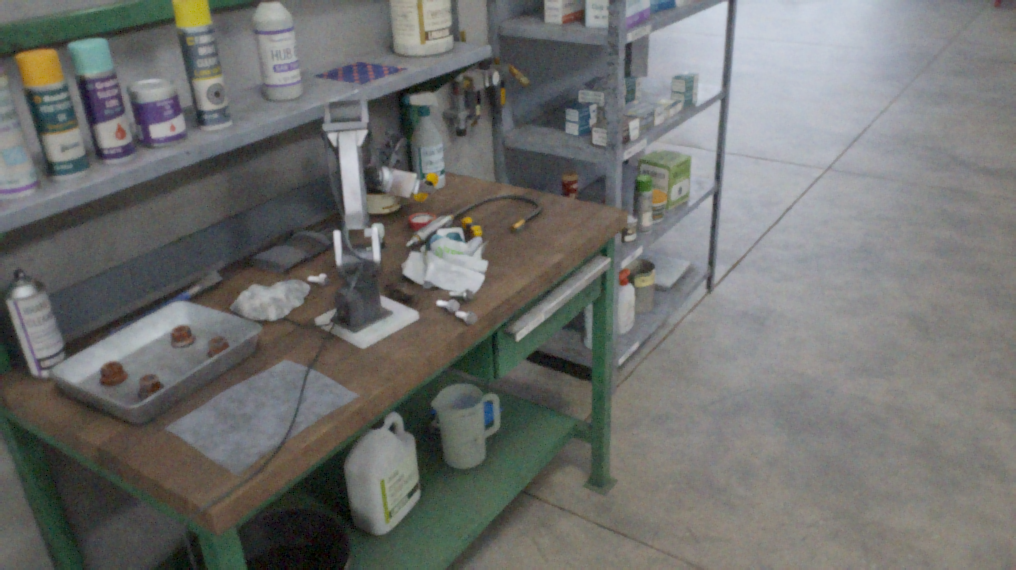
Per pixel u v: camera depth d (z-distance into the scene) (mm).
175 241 1878
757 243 4053
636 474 2621
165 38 1761
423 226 2088
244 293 1754
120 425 1429
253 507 1299
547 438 2444
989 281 3629
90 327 1775
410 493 2181
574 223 2105
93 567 1920
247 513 1291
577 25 2584
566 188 2900
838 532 2372
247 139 1622
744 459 2664
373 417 1494
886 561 2271
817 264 3832
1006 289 3561
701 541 2363
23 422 1569
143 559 2032
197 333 1686
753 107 6035
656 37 8231
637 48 3553
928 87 6329
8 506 1716
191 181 1896
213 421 1428
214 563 1320
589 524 2438
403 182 2063
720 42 7933
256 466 1321
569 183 2889
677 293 3391
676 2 2777
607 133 2566
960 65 6868
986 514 2410
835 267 3799
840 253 3921
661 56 7520
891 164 4922
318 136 2180
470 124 2707
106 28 1604
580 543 2374
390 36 2312
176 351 1628
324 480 2318
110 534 1937
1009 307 3429
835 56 7287
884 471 2588
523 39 2821
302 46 2067
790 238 4085
